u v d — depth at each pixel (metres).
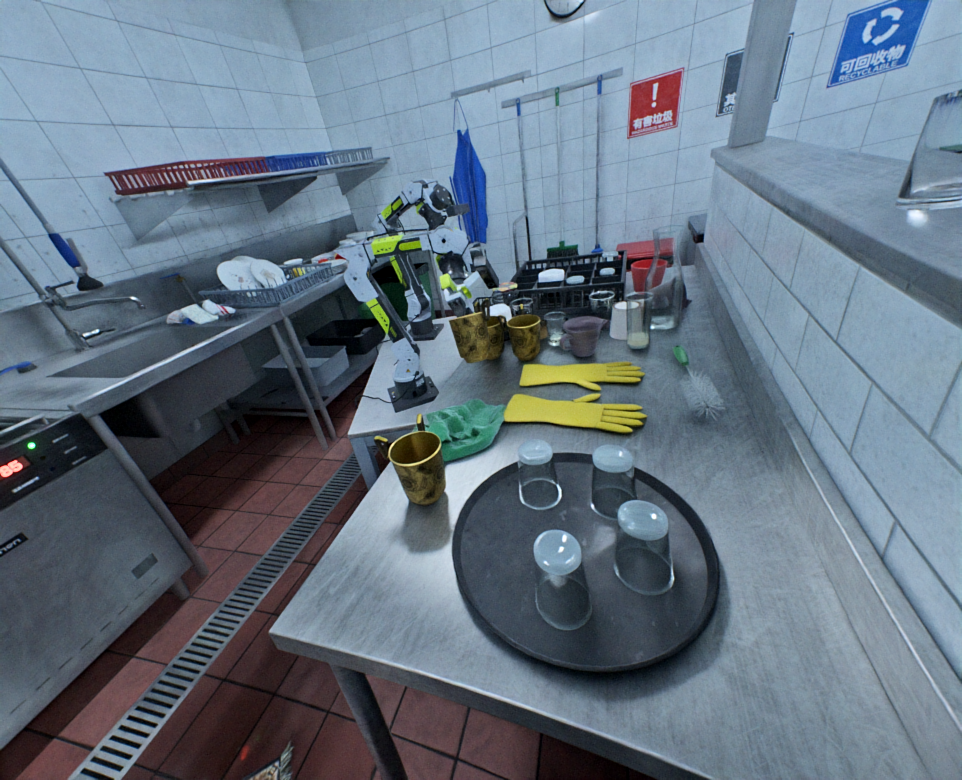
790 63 2.660
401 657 0.541
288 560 1.846
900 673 0.430
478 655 0.527
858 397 0.521
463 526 0.691
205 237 2.665
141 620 1.752
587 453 0.775
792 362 0.712
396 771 0.816
